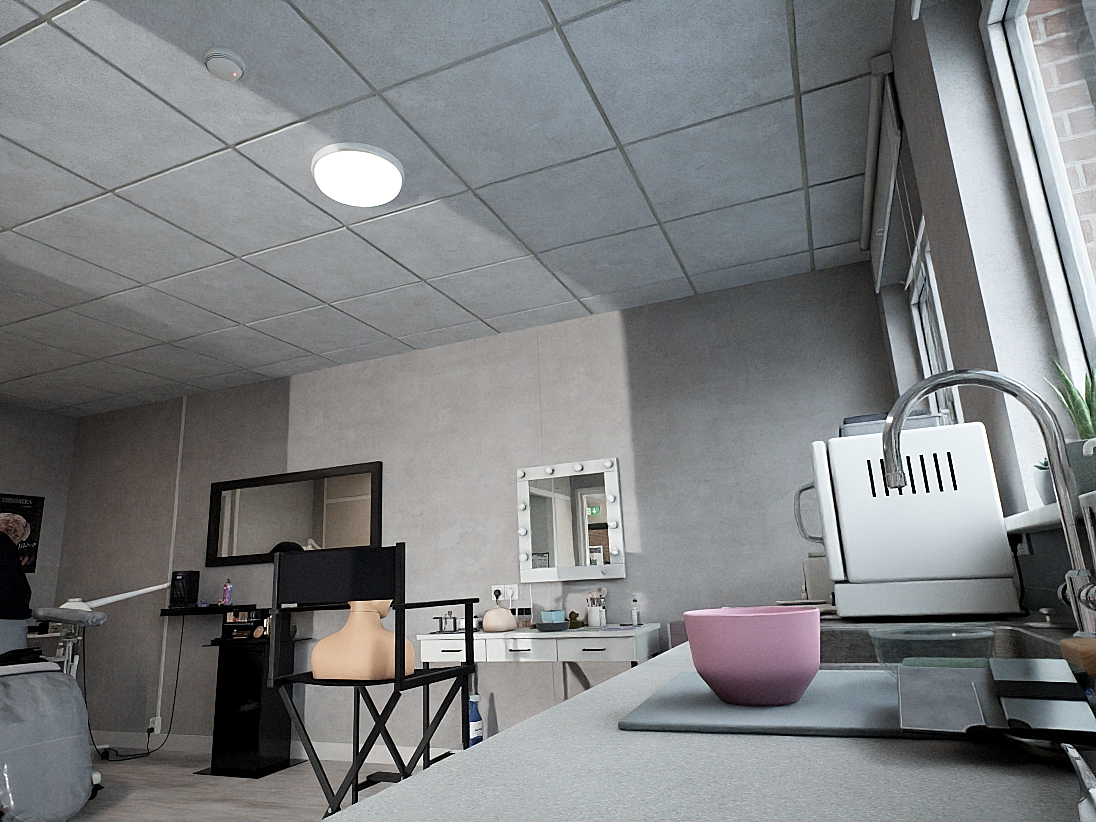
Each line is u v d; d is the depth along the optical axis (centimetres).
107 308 368.8
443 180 267.3
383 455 449.9
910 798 30.5
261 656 407.3
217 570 485.6
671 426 377.9
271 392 500.7
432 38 197.9
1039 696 36.0
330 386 479.9
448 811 31.7
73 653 448.6
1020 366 141.2
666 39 202.4
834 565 126.7
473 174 264.3
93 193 264.8
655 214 301.8
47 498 551.2
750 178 276.2
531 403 414.9
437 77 213.1
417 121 232.7
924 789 31.6
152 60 201.2
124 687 497.3
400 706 407.4
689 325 385.9
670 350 387.2
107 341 415.5
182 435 526.5
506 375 425.9
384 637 217.3
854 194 291.9
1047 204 140.6
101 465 557.5
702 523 360.5
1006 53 150.1
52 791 322.1
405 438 445.9
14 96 212.8
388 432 452.2
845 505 127.9
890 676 60.2
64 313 372.7
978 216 150.2
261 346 436.1
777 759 37.8
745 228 316.0
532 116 233.0
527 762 39.6
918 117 184.7
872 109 230.3
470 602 234.9
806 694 53.5
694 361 380.4
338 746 416.9
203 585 487.9
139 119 225.5
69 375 473.7
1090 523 79.9
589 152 254.2
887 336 326.9
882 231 269.1
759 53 209.7
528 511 396.6
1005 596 115.7
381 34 195.6
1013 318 143.5
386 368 463.8
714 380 373.8
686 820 29.1
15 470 532.4
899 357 316.6
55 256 311.2
